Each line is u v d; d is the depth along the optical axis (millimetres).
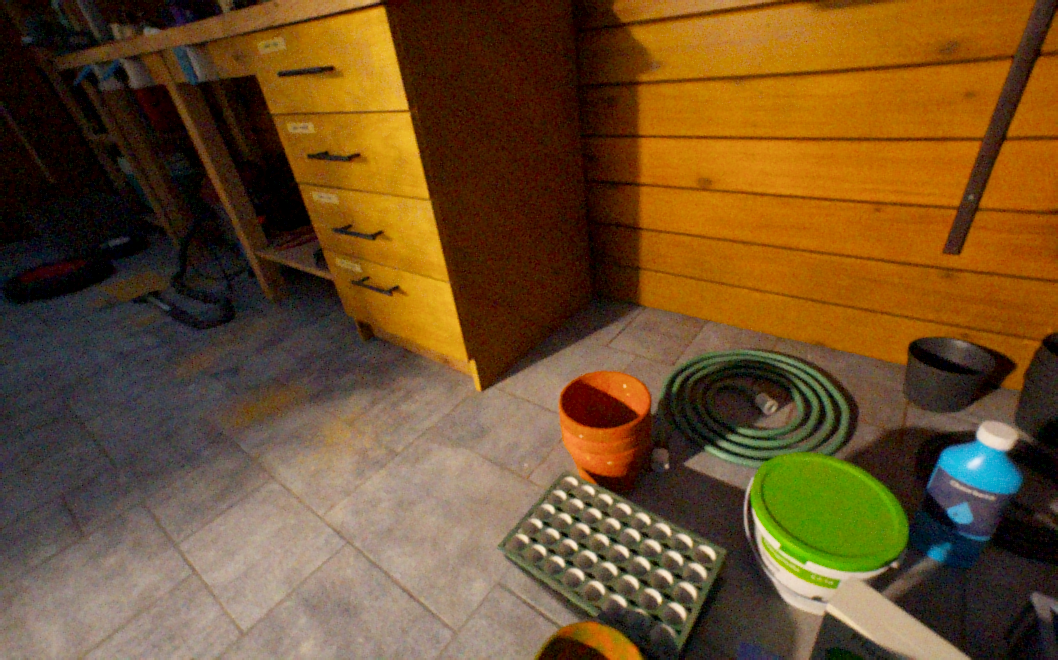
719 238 1285
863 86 955
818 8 941
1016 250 936
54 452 1264
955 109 894
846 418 1019
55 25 1820
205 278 2229
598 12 1192
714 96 1125
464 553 874
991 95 860
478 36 993
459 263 1100
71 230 2660
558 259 1411
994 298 990
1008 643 654
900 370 1152
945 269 1022
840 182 1054
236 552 933
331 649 758
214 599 856
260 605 835
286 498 1035
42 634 844
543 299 1398
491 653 725
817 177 1075
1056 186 866
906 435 984
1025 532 787
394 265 1197
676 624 680
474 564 853
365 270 1298
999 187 908
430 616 784
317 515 987
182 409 1361
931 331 1084
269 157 2580
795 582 699
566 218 1395
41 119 3142
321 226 1331
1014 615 695
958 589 729
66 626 850
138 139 2147
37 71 3085
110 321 1935
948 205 964
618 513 822
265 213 1994
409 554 885
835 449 959
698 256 1342
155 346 1708
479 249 1141
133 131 2128
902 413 1036
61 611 876
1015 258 943
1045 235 904
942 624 693
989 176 909
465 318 1157
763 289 1273
